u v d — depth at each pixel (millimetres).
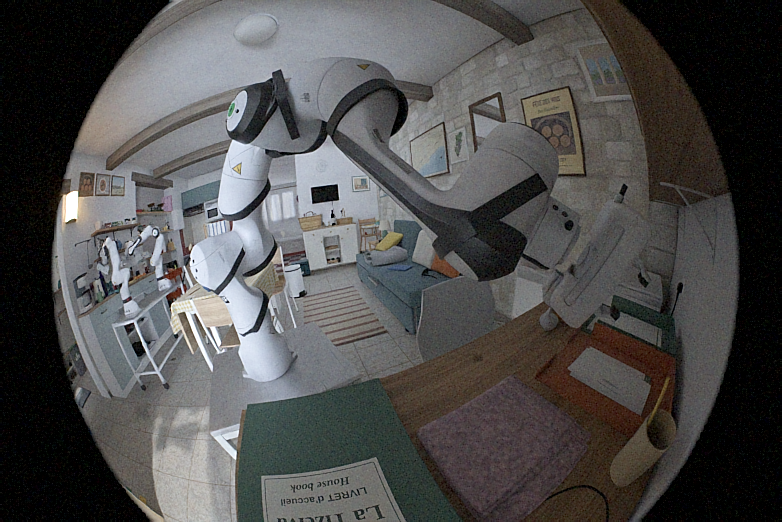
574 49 492
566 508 84
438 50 1265
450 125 1940
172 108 840
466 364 430
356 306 2524
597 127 687
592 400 213
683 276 233
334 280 3565
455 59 1390
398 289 1874
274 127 254
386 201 4050
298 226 8011
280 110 230
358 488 170
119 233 995
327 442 237
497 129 178
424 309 725
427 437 259
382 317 2232
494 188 163
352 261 4196
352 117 199
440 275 2005
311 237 3770
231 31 475
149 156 1246
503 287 1817
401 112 257
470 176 180
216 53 601
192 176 2940
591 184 876
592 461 129
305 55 1127
